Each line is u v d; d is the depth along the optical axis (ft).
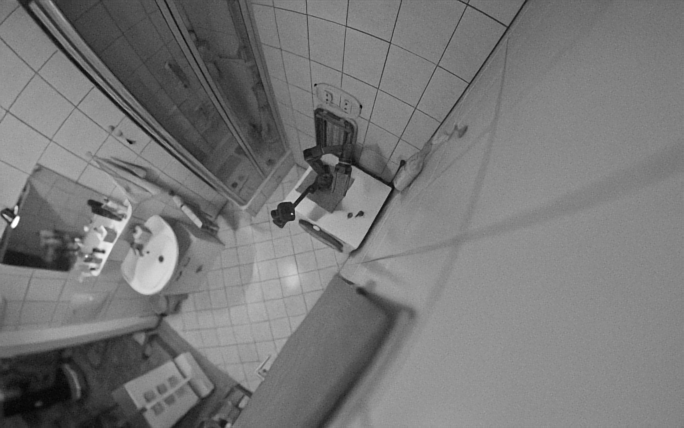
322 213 4.651
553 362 0.173
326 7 2.163
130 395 2.708
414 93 2.766
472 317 0.395
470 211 0.708
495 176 0.643
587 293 0.181
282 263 6.855
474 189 0.767
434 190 1.380
